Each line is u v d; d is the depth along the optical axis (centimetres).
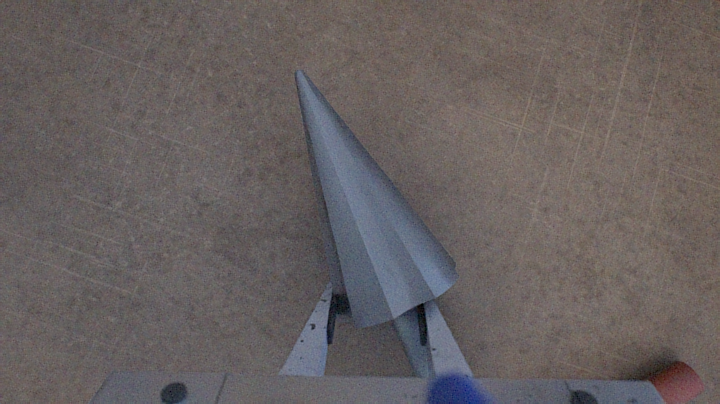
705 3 26.1
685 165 24.8
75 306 21.9
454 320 23.0
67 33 23.4
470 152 24.1
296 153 23.5
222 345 22.1
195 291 22.4
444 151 24.0
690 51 25.7
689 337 23.7
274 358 22.2
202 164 23.1
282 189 23.2
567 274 23.7
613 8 25.7
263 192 23.1
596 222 24.1
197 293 22.3
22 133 22.7
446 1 25.0
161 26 23.8
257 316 22.4
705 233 24.5
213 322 22.2
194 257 22.5
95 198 22.6
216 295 22.4
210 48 23.8
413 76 24.4
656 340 23.6
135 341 21.9
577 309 23.5
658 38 25.6
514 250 23.6
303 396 11.5
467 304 23.2
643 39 25.6
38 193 22.4
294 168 23.4
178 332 22.1
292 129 23.6
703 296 24.0
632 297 23.8
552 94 24.8
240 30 24.1
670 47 25.6
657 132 24.9
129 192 22.7
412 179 23.7
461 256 23.4
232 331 22.2
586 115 24.8
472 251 23.5
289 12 24.4
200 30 23.9
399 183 23.7
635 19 25.7
